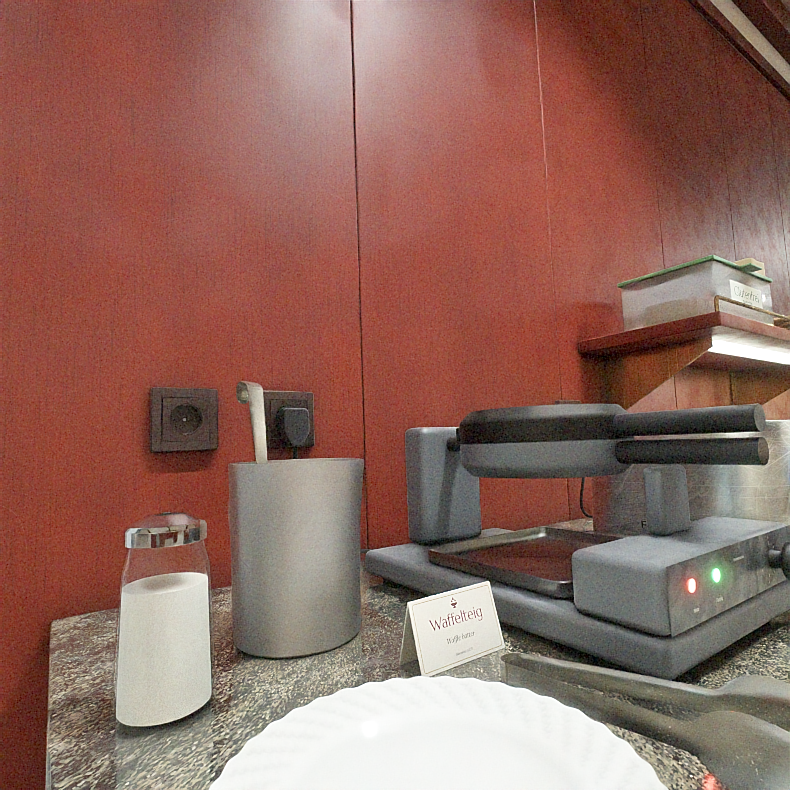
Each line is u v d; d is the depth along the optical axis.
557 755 0.255
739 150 1.843
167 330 0.640
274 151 0.752
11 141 0.564
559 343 1.107
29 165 0.572
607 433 0.485
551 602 0.421
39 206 0.573
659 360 1.084
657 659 0.336
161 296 0.639
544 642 0.431
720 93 1.792
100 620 0.531
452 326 0.926
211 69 0.708
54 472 0.557
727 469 0.590
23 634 0.527
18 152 0.567
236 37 0.734
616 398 1.166
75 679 0.393
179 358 0.645
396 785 0.247
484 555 0.589
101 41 0.628
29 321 0.557
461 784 0.246
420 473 0.674
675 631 0.339
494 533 0.741
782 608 0.445
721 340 1.048
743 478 0.579
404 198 0.890
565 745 0.260
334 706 0.301
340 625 0.435
